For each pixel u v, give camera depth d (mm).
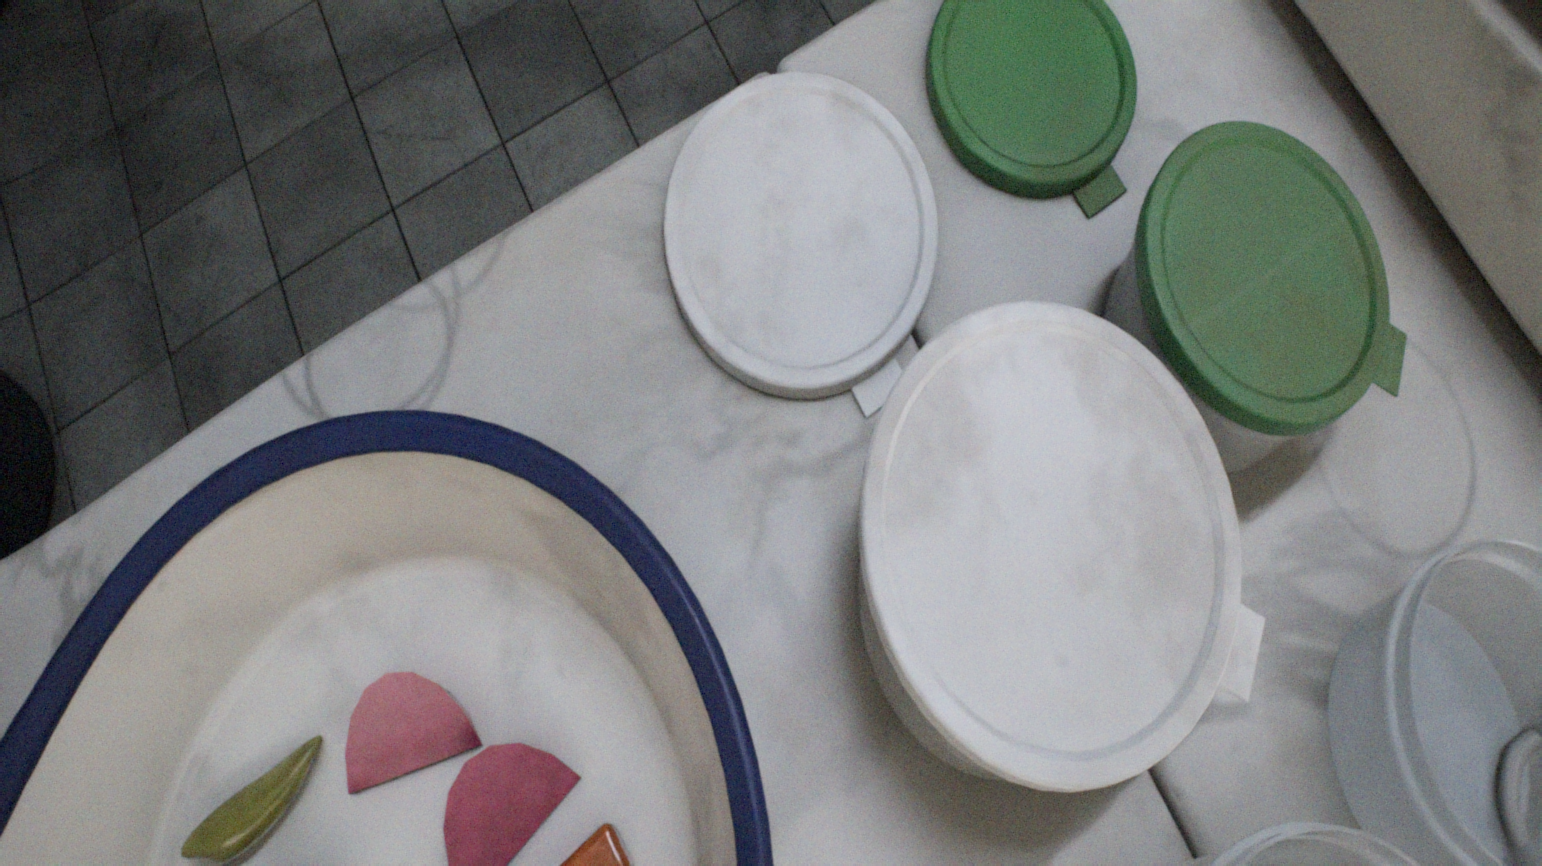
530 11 1572
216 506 280
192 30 1545
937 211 387
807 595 337
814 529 344
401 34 1550
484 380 357
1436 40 353
